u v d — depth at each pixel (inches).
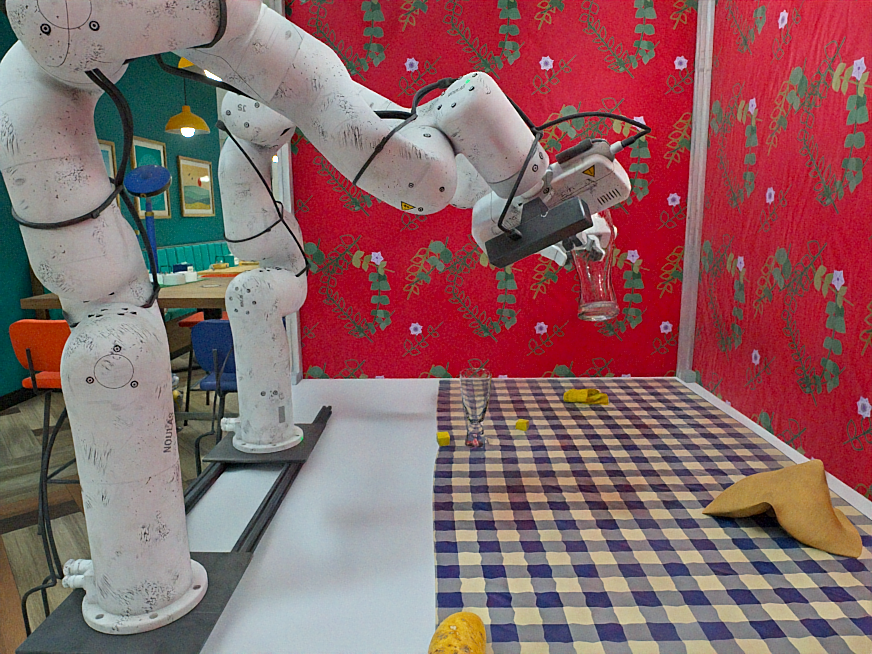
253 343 39.27
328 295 60.69
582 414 50.31
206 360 85.80
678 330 60.69
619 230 58.89
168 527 23.31
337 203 58.91
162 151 238.73
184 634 22.45
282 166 57.45
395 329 61.23
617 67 55.97
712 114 54.81
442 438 43.57
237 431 41.43
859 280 35.21
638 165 57.66
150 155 229.32
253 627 24.38
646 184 57.99
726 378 52.71
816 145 39.21
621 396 55.12
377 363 61.95
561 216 25.40
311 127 23.50
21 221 19.68
